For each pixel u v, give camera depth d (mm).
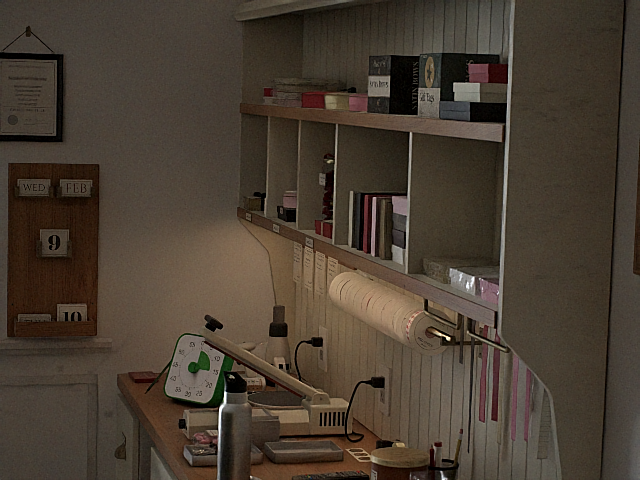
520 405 2958
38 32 4445
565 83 2538
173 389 4209
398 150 3612
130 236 4582
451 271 2874
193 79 4580
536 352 2578
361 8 4021
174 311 4643
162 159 4582
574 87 2543
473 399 3207
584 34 2537
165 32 4543
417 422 3566
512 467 2997
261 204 4512
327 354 4344
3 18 4414
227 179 4641
